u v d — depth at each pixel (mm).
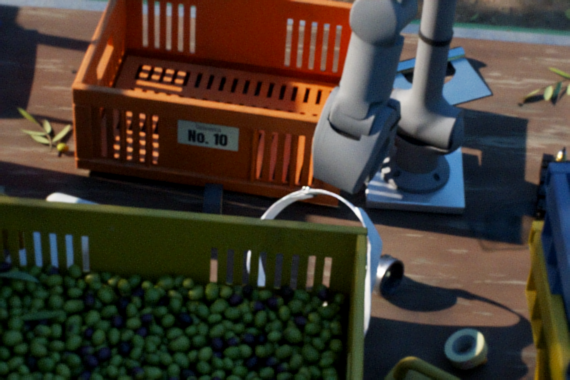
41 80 2410
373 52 1803
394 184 2236
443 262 2154
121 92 2131
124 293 1806
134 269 1824
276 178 2205
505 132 2382
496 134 2377
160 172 2220
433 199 2225
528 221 2229
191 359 1727
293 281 2108
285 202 2052
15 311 1748
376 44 1795
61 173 2247
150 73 2440
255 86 2405
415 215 2225
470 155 2334
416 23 2620
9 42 2481
